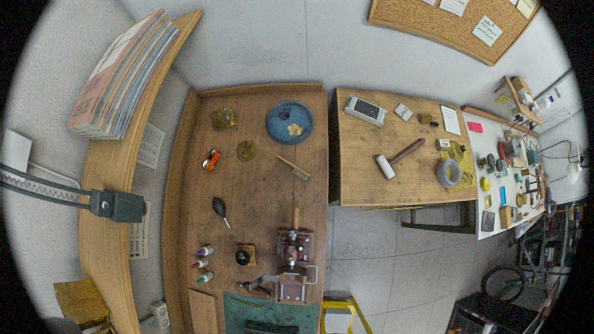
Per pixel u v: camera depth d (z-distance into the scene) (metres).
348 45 0.474
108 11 0.166
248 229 0.590
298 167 0.613
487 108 0.557
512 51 0.195
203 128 0.709
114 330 0.125
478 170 0.552
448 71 0.456
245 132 0.684
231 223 0.600
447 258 1.194
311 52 0.523
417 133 0.605
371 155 0.599
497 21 0.148
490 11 0.138
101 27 0.174
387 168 0.551
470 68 0.390
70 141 0.184
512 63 0.237
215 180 0.645
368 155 0.600
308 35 0.452
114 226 0.183
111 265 0.166
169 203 0.570
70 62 0.126
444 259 1.198
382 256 1.300
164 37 0.253
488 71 0.352
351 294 1.238
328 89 0.719
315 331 0.470
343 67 0.578
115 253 0.171
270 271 0.547
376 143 0.609
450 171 0.551
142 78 0.234
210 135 0.697
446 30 0.292
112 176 0.206
